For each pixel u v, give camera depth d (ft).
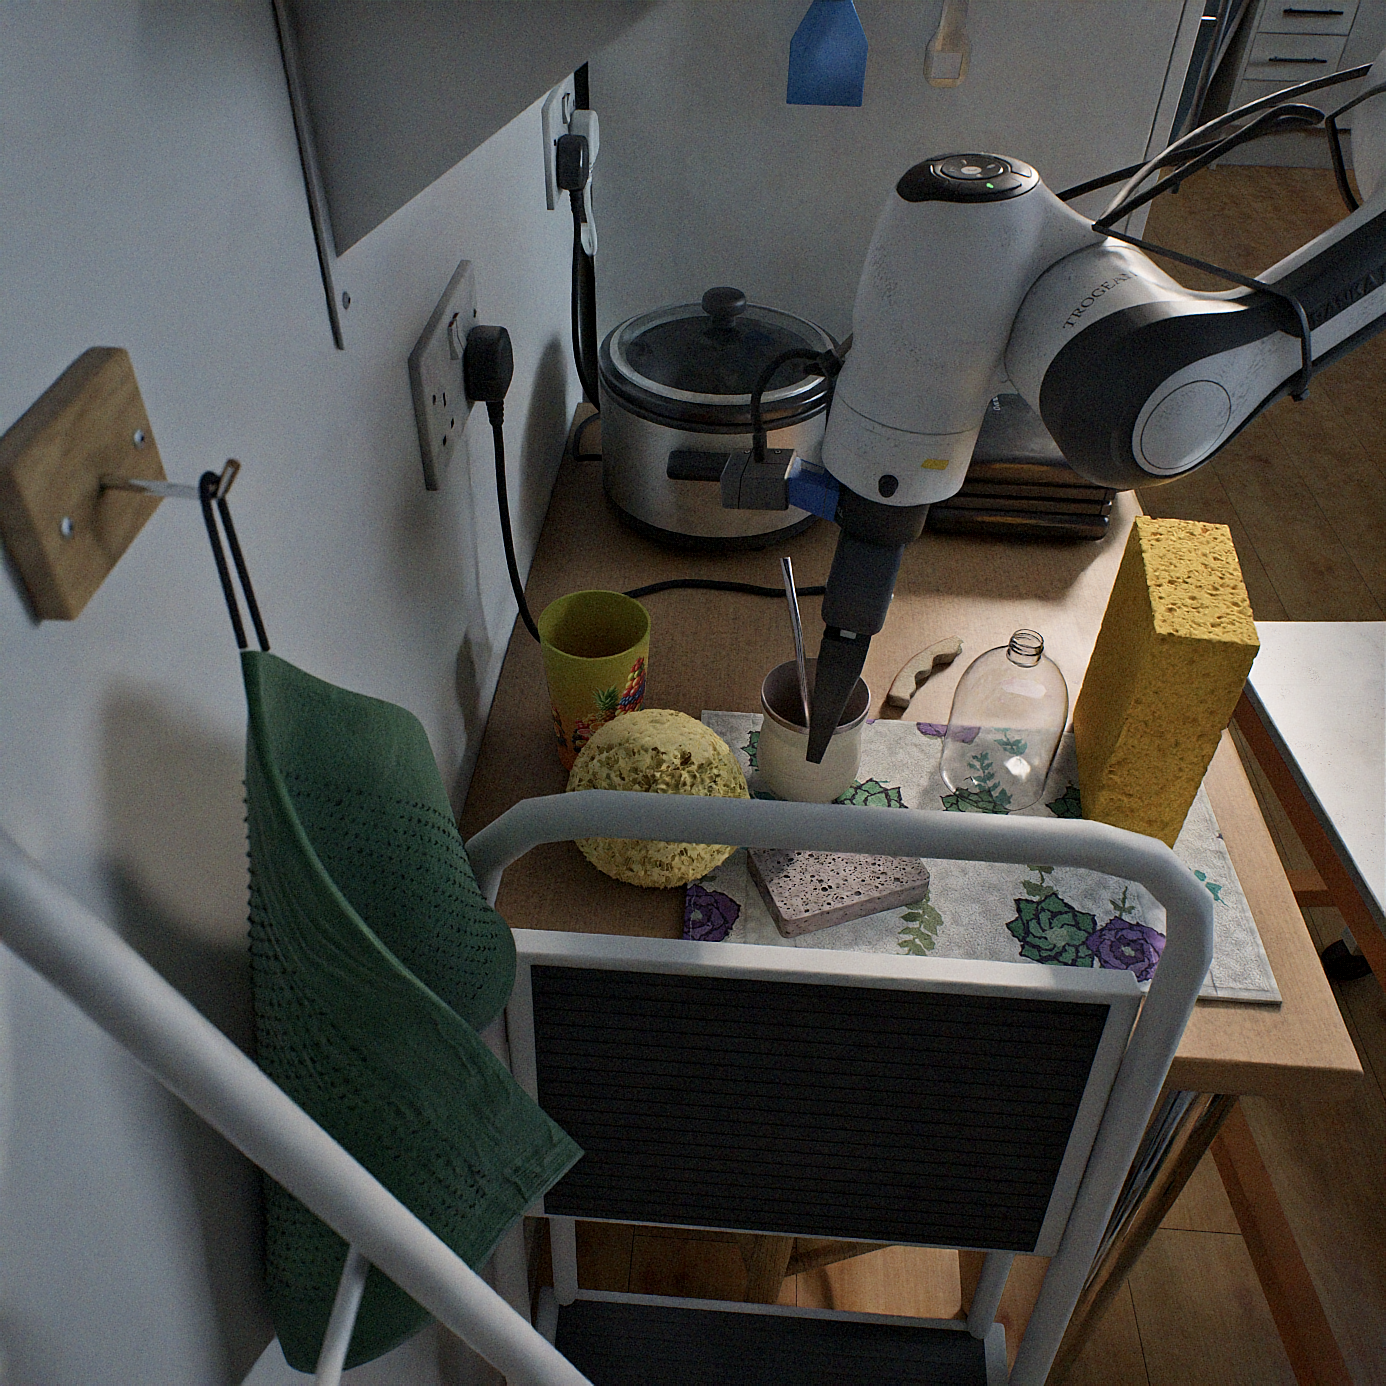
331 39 1.582
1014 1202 2.587
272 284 1.588
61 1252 1.205
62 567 1.068
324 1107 1.456
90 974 0.831
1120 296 1.991
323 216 1.715
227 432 1.477
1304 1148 4.910
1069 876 2.765
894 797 2.944
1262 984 2.551
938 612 3.527
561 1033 2.398
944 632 3.457
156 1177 1.404
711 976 2.292
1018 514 3.730
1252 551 8.130
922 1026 2.318
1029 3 3.615
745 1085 2.439
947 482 2.290
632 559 3.704
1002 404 3.839
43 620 1.109
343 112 1.642
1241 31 13.315
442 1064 1.465
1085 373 1.952
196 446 1.396
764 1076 2.426
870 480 2.277
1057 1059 2.341
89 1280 1.263
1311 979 2.579
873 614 2.396
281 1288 1.657
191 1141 1.494
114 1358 1.328
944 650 3.330
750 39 3.733
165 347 1.309
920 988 2.271
